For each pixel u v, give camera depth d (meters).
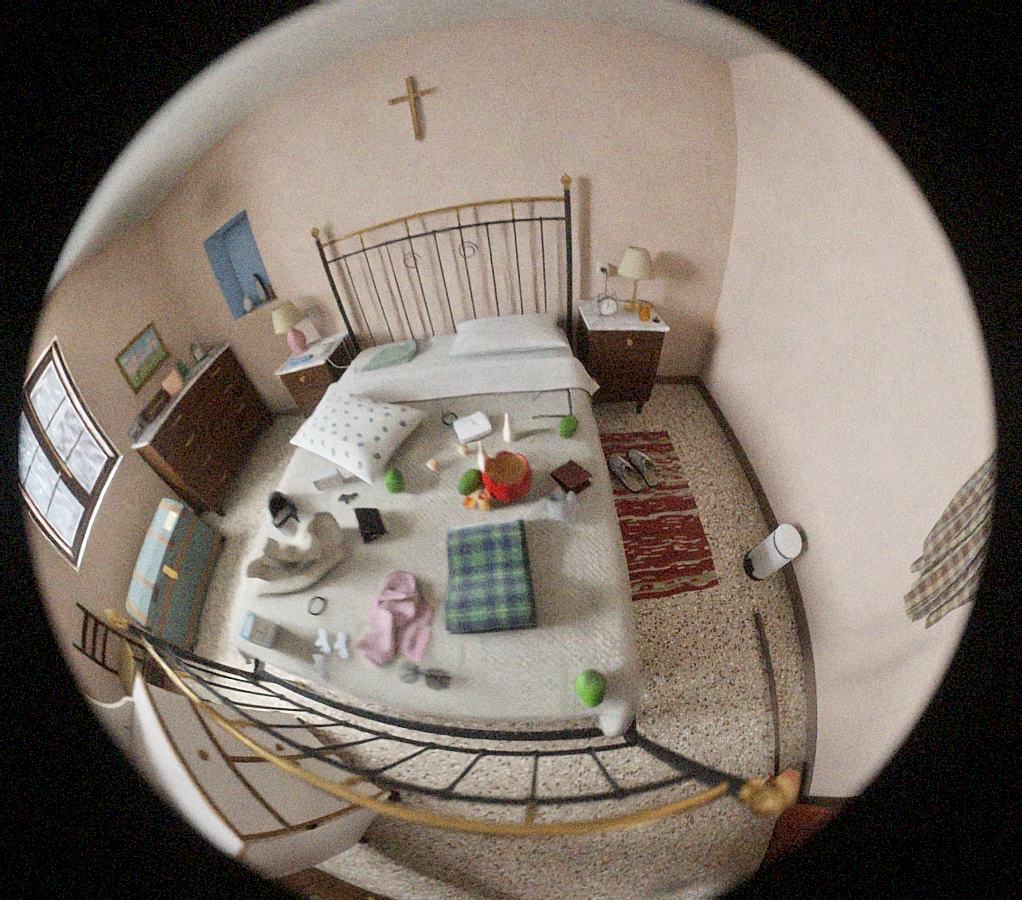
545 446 1.067
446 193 1.170
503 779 0.702
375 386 1.410
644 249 1.269
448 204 1.219
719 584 1.117
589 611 0.690
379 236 1.323
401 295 1.621
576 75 0.601
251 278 1.517
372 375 1.528
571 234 1.292
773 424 1.202
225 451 1.696
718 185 0.949
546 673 0.592
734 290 1.328
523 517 0.883
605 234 1.324
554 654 0.629
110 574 0.578
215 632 1.050
